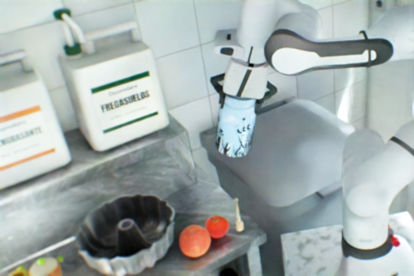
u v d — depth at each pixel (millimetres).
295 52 1013
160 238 1477
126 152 1495
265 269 1856
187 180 1703
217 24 1811
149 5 1636
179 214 1569
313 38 1062
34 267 1299
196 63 1821
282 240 1471
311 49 1012
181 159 1739
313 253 1422
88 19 1540
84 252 1318
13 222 1565
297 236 1482
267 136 1777
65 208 1610
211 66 1863
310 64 1032
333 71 2248
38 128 1353
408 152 1090
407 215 1535
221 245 1447
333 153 1675
